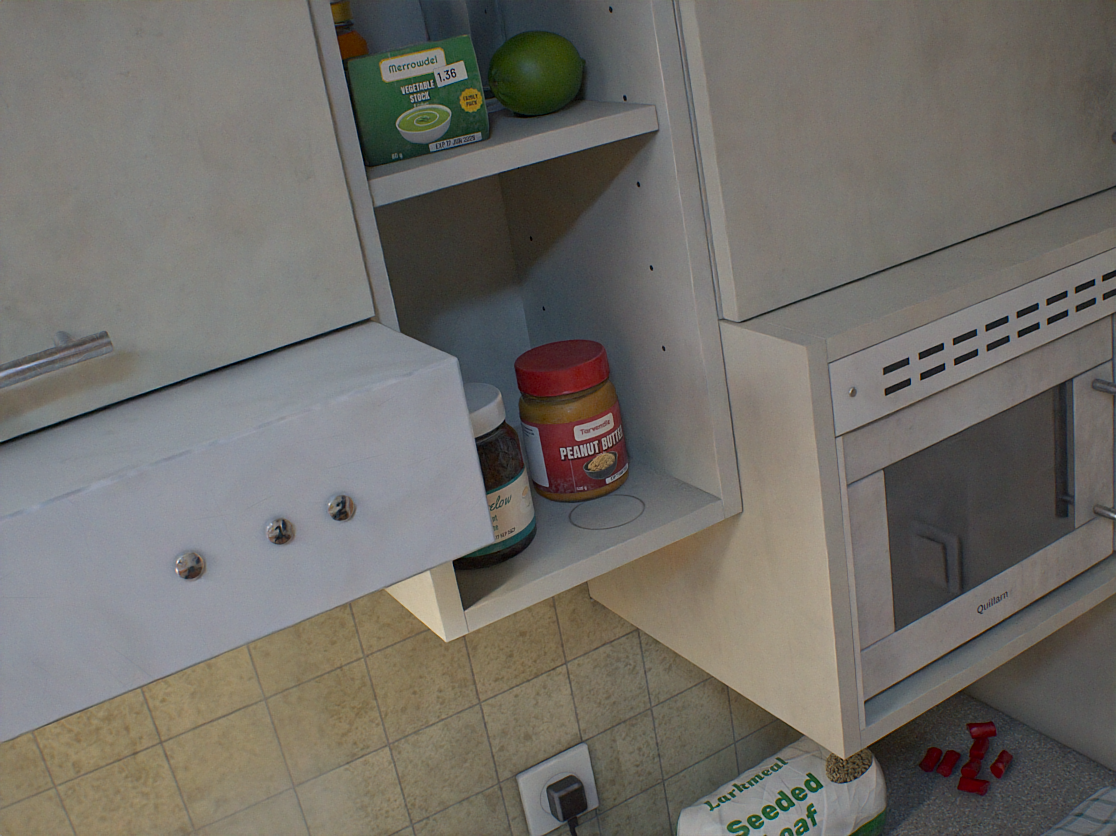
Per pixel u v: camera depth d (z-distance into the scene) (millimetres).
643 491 1031
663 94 882
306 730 1183
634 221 970
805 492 931
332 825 1223
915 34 957
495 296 1163
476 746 1287
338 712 1196
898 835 1418
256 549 669
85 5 659
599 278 1044
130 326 715
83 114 673
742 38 878
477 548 738
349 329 787
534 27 997
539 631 1291
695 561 1103
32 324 687
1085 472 1092
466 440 717
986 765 1499
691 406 989
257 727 1157
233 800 1162
